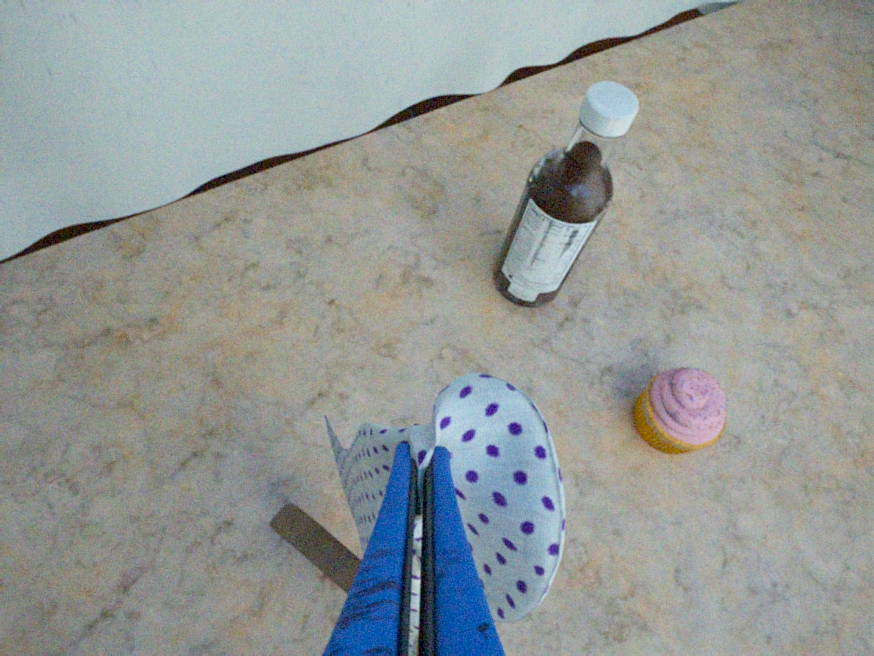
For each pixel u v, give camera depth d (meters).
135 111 0.403
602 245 0.523
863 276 0.545
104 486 0.372
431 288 0.477
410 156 0.545
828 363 0.492
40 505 0.362
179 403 0.405
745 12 0.741
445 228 0.509
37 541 0.352
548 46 0.616
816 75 0.694
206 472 0.385
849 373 0.490
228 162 0.499
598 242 0.524
